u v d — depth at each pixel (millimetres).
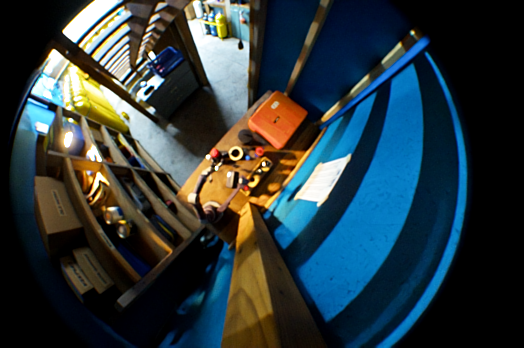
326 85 829
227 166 1187
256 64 1039
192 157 2097
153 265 769
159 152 2118
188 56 1616
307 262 303
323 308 154
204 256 1829
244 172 1181
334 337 84
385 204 195
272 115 1061
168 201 1489
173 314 700
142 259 755
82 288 204
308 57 714
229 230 1157
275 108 1064
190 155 2099
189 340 296
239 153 1191
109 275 388
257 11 488
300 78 956
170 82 1548
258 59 990
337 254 237
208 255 1780
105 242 420
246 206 1014
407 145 186
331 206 391
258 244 305
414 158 153
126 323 360
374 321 58
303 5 346
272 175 1174
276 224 698
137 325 405
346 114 807
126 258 716
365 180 305
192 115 2138
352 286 145
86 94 1181
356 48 401
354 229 242
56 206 292
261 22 591
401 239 116
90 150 839
